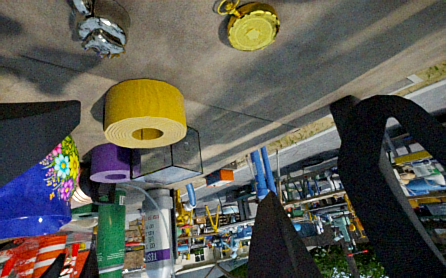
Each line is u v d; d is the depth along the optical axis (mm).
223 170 2358
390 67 341
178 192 3031
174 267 18641
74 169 329
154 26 222
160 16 214
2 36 219
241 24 216
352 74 342
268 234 77
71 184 323
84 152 447
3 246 6897
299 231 10372
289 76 323
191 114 376
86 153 453
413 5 252
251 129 463
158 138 320
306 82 343
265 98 365
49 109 74
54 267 427
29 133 71
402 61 333
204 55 264
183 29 229
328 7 232
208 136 464
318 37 266
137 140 316
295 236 72
